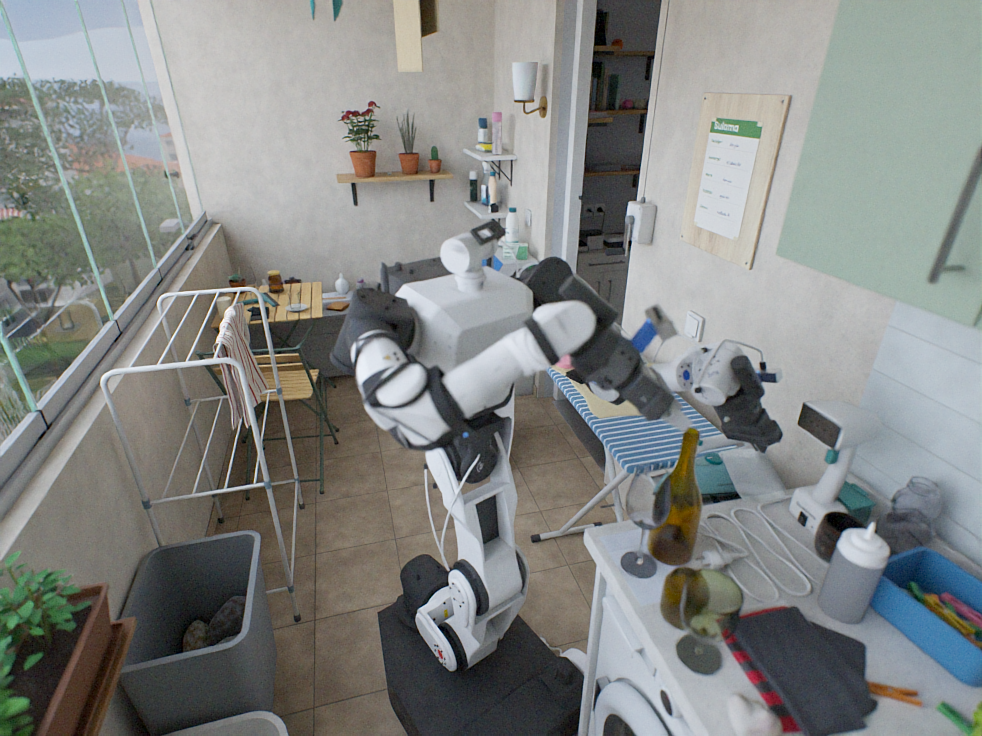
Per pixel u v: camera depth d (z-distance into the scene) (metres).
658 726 1.074
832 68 0.864
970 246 0.709
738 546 1.143
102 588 1.130
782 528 1.213
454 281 1.177
